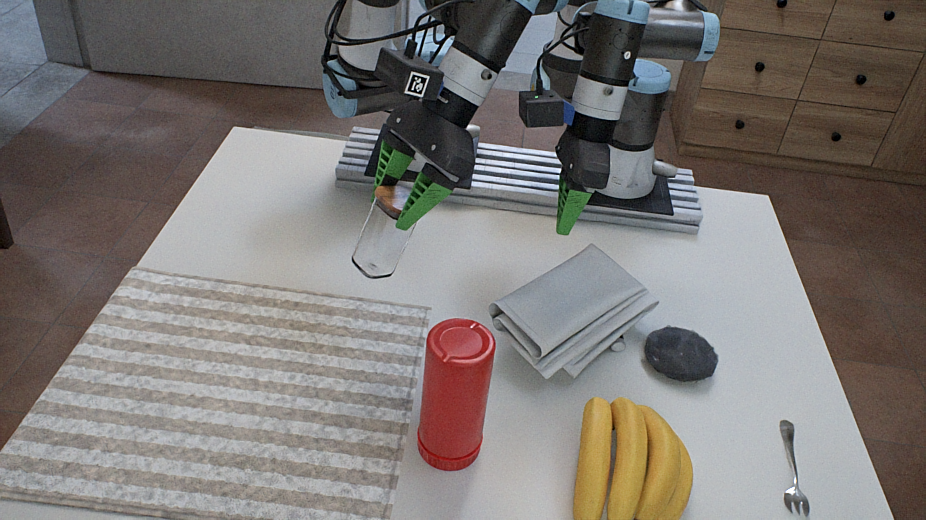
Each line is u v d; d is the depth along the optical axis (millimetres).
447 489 906
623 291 1112
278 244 1232
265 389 992
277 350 1047
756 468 973
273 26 3170
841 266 2693
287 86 3348
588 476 862
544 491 916
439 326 858
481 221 1334
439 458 909
